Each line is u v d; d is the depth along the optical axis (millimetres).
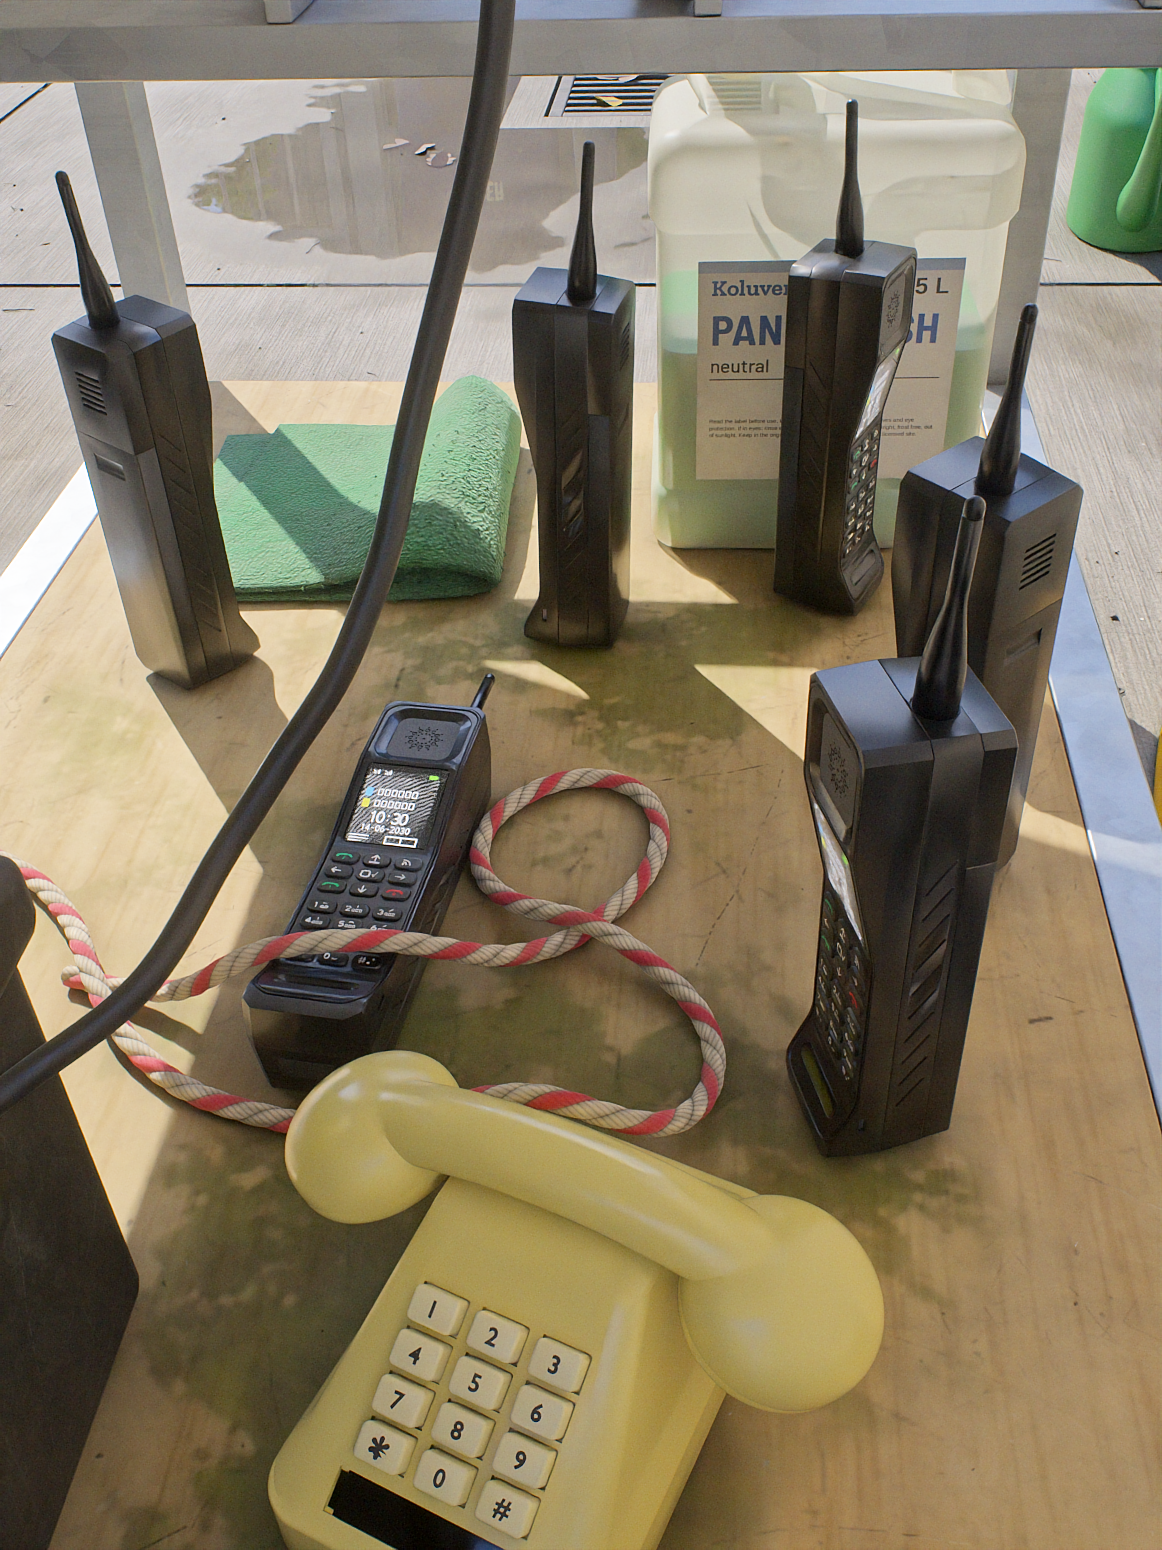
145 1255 536
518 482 968
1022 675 594
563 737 760
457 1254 449
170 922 333
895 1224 535
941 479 556
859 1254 438
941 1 418
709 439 850
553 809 717
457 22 421
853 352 734
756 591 858
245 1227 543
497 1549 417
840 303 723
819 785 484
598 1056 599
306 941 583
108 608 869
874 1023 505
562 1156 440
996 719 446
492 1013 618
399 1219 543
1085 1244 526
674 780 730
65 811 728
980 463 545
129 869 694
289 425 1012
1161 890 660
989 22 409
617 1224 431
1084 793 712
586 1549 413
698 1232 426
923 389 824
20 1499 431
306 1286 524
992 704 452
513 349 713
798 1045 574
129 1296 508
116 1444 482
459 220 310
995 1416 479
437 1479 422
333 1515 432
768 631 826
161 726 779
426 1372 433
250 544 892
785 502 804
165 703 794
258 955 587
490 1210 454
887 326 738
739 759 741
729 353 817
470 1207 456
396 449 326
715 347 815
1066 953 633
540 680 798
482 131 303
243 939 656
